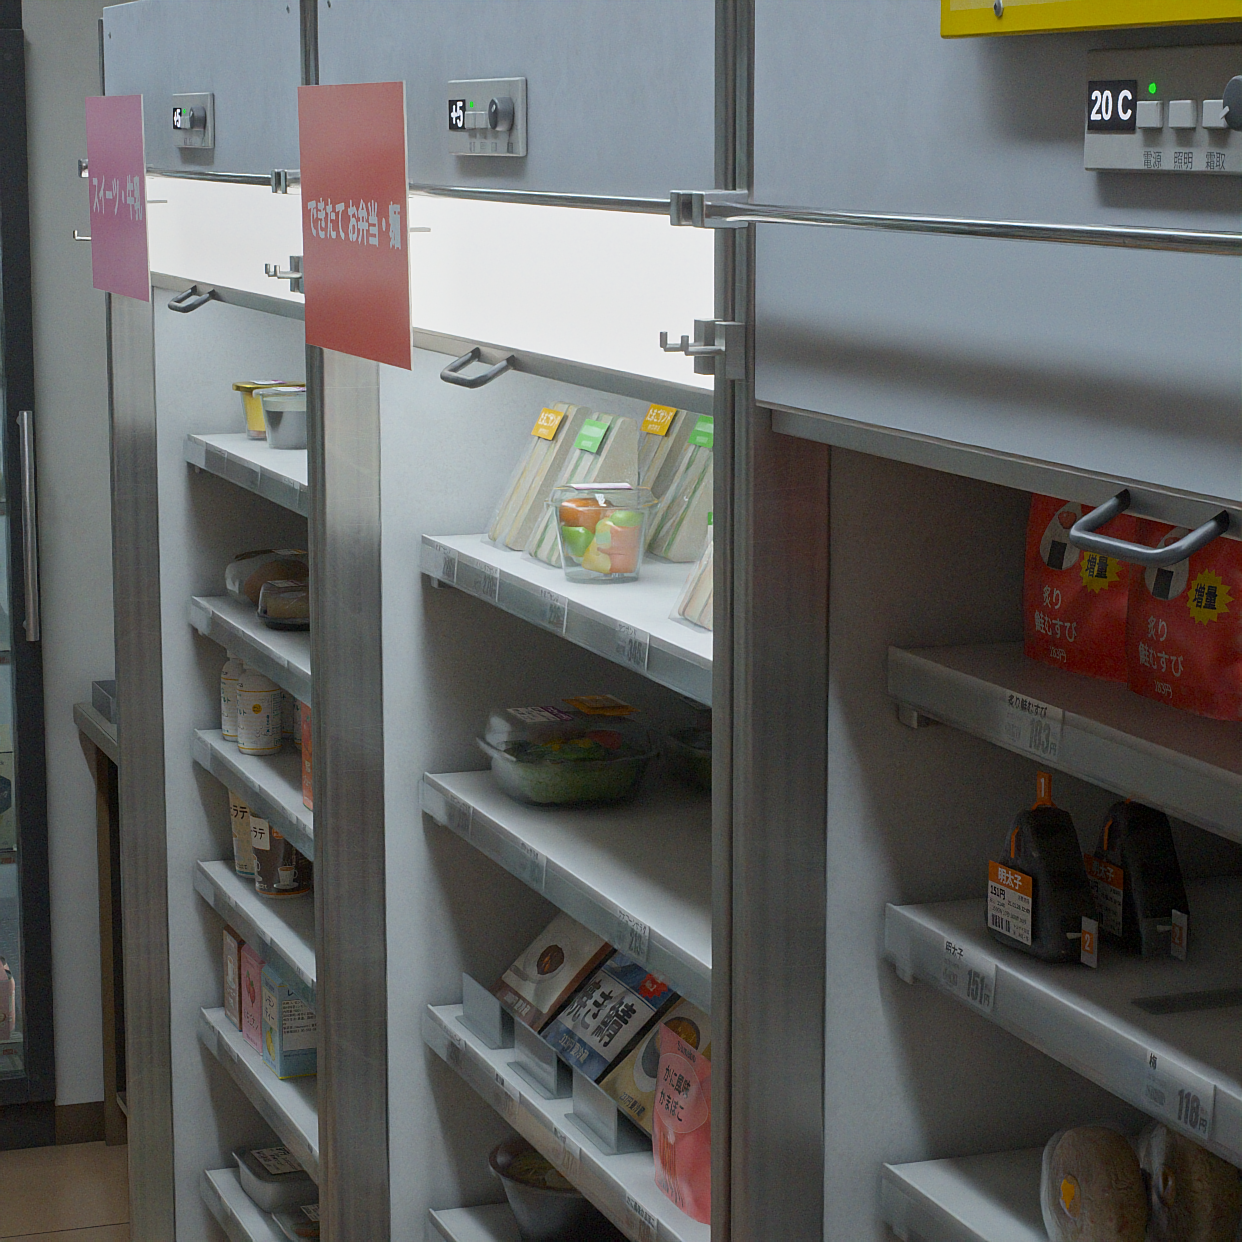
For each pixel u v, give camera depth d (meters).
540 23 1.978
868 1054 1.766
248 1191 3.485
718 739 1.747
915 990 1.770
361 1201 2.660
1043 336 1.362
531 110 2.004
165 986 3.531
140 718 3.476
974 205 1.416
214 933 3.546
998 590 1.751
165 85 3.065
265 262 2.716
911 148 1.475
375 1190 2.663
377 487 2.573
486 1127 2.693
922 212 1.467
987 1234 1.659
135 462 3.433
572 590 2.286
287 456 3.218
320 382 2.547
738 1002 1.740
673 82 1.764
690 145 1.744
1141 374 1.283
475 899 2.659
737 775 1.723
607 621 2.161
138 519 3.443
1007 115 1.381
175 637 3.481
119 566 3.444
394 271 2.215
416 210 2.268
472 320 2.153
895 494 1.721
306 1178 3.426
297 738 3.384
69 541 5.569
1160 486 1.275
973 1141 1.797
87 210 5.495
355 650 2.587
